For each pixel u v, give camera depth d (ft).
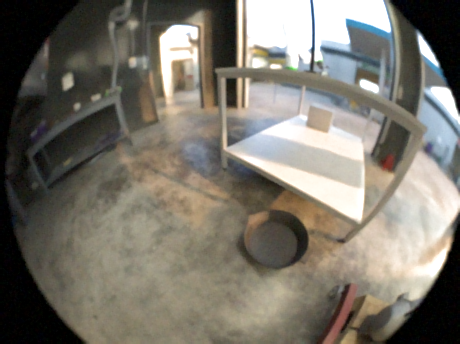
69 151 4.414
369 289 1.196
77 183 3.686
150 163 4.820
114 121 6.340
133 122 7.372
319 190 2.703
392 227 2.182
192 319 1.334
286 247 2.471
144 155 5.296
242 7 5.646
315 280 1.820
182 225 2.908
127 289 1.499
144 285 1.688
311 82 1.662
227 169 4.531
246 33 7.225
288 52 3.382
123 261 1.968
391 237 1.955
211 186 3.922
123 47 4.272
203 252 2.436
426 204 2.055
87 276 1.280
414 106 2.189
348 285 1.273
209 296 1.736
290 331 1.079
